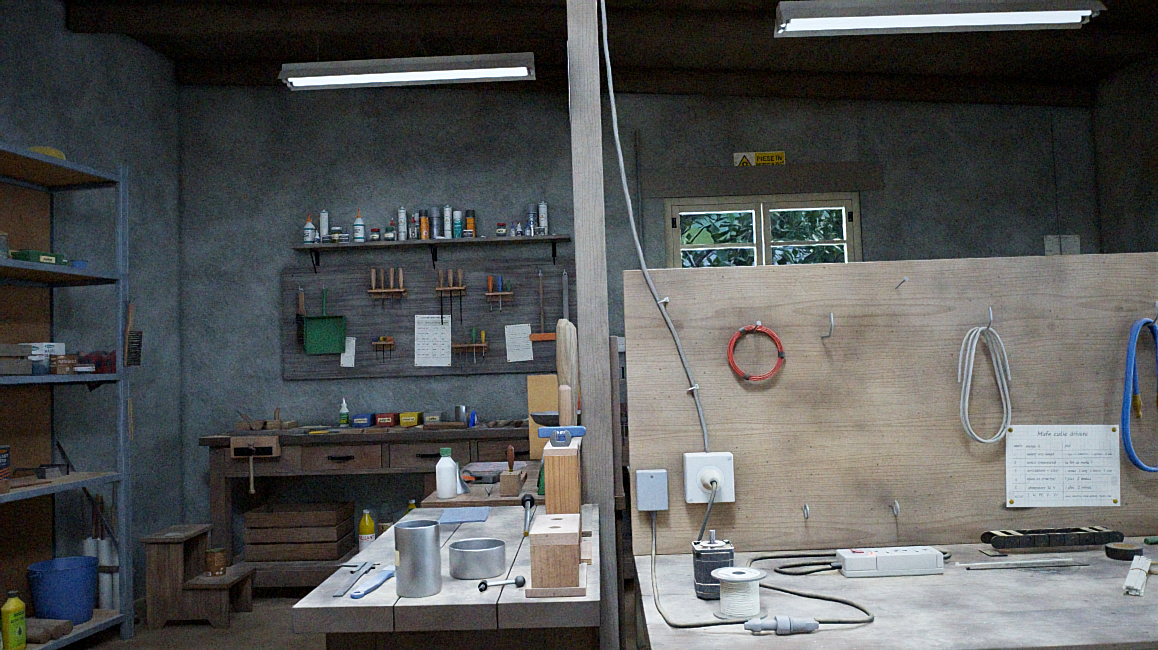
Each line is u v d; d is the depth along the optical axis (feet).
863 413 5.154
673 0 13.433
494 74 13.972
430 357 16.488
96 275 12.590
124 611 12.829
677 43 15.263
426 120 16.823
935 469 5.127
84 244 14.337
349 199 16.782
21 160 11.740
